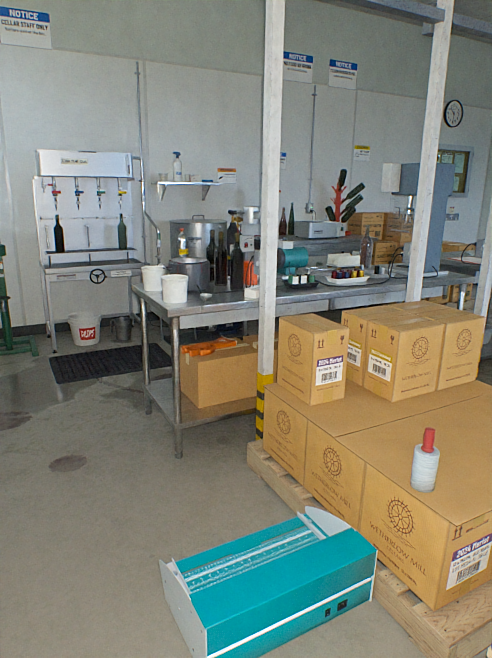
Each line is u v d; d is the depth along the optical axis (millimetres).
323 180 5356
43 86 3858
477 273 3296
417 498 1387
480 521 1368
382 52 5277
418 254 2662
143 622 1479
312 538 1708
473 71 5977
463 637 1314
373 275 2906
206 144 4623
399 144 5727
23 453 2412
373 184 5701
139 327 4616
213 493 2123
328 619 1474
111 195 4046
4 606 1523
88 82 4004
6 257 4064
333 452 1750
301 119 5029
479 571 1449
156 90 4276
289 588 1346
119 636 1430
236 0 4392
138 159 3965
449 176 2912
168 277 2297
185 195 4659
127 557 1743
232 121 4683
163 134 4408
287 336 2062
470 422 1848
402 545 1473
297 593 1358
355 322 2158
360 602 1535
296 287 2579
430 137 2488
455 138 6130
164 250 4707
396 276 3002
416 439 1715
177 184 4414
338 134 5290
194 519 1953
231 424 2748
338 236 4891
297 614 1397
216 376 2501
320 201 5411
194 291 2483
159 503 2049
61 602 1545
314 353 1907
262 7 4522
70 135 4048
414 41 5439
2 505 2014
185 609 1357
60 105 3952
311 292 2499
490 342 3658
